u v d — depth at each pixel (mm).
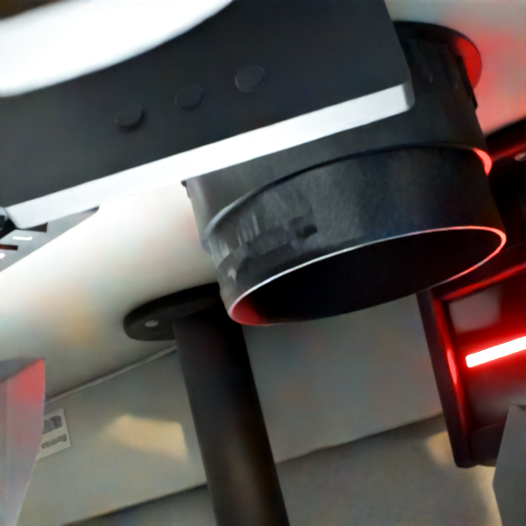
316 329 593
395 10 276
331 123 167
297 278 365
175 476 658
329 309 365
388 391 559
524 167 419
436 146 285
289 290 362
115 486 693
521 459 91
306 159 277
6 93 186
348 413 575
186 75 176
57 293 469
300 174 279
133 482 682
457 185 285
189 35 181
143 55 182
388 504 582
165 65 179
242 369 545
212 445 531
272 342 614
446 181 283
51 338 555
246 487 521
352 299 367
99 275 458
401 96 164
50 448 738
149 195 371
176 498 689
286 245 279
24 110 182
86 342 588
